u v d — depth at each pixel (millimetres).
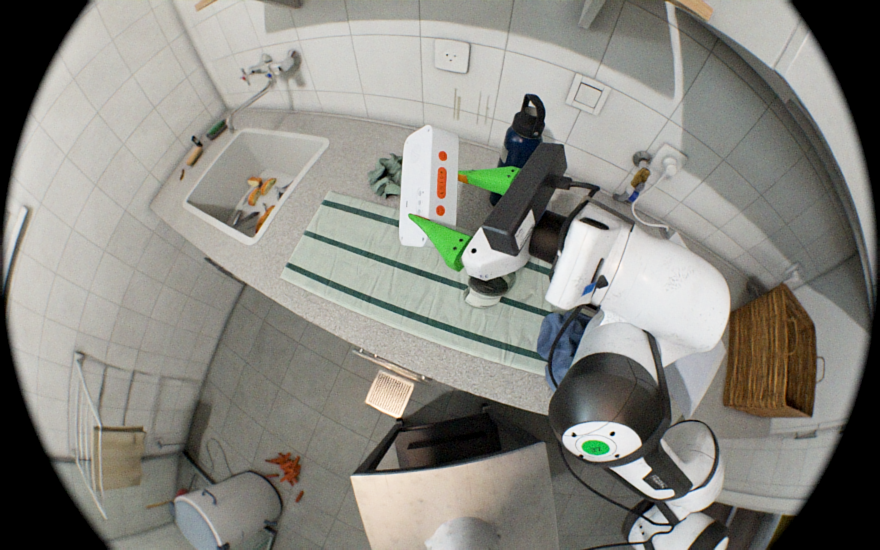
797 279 317
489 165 672
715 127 307
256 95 576
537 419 1180
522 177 211
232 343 1297
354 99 696
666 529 137
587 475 1015
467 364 475
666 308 157
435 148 305
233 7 374
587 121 500
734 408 352
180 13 330
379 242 572
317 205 618
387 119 740
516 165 466
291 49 542
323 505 943
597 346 197
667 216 598
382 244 570
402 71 563
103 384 412
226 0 342
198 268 1045
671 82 303
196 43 494
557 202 628
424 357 479
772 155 227
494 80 509
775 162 230
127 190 515
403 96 640
